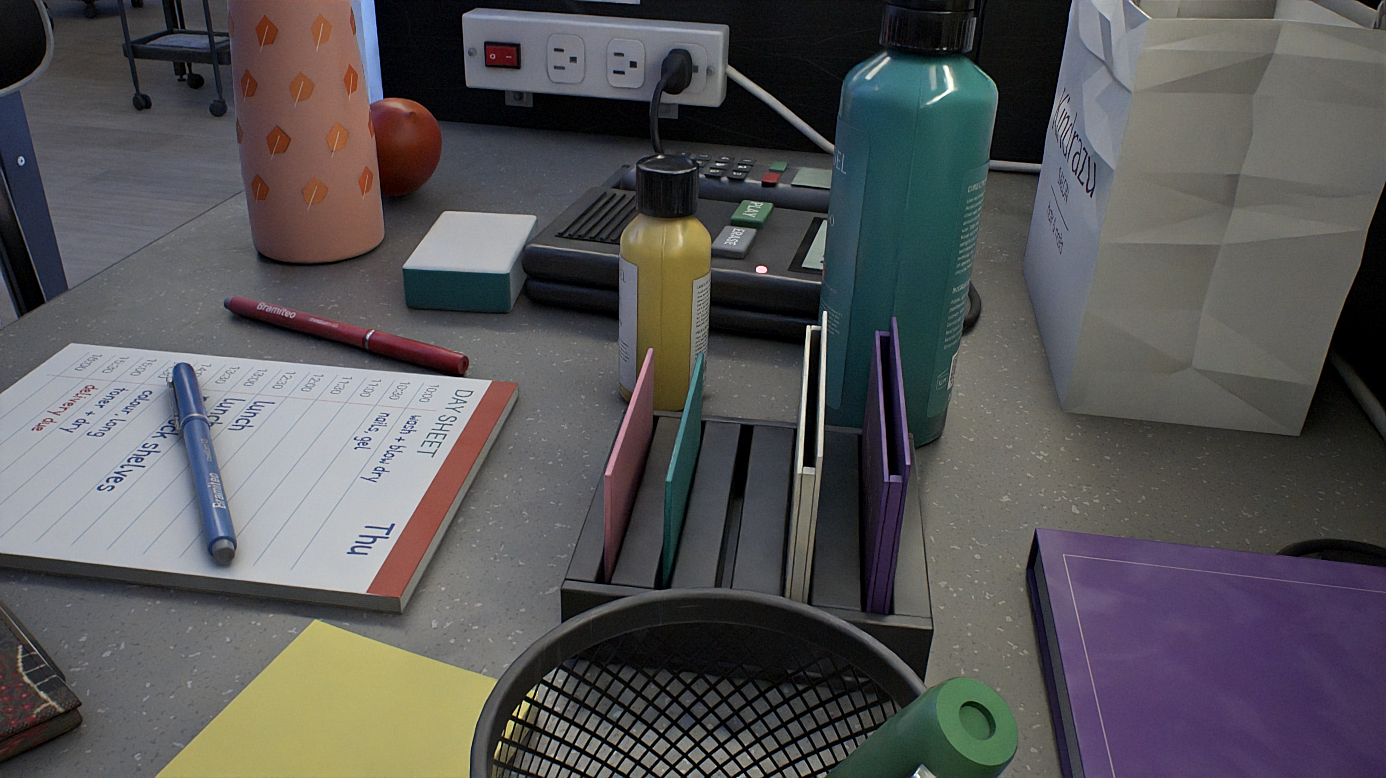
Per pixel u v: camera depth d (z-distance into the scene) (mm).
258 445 433
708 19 806
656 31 787
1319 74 417
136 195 2892
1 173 641
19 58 609
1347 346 558
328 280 595
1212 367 476
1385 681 319
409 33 855
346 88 583
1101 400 487
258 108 573
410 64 867
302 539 381
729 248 550
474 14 809
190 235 647
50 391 465
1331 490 441
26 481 406
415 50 861
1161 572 361
